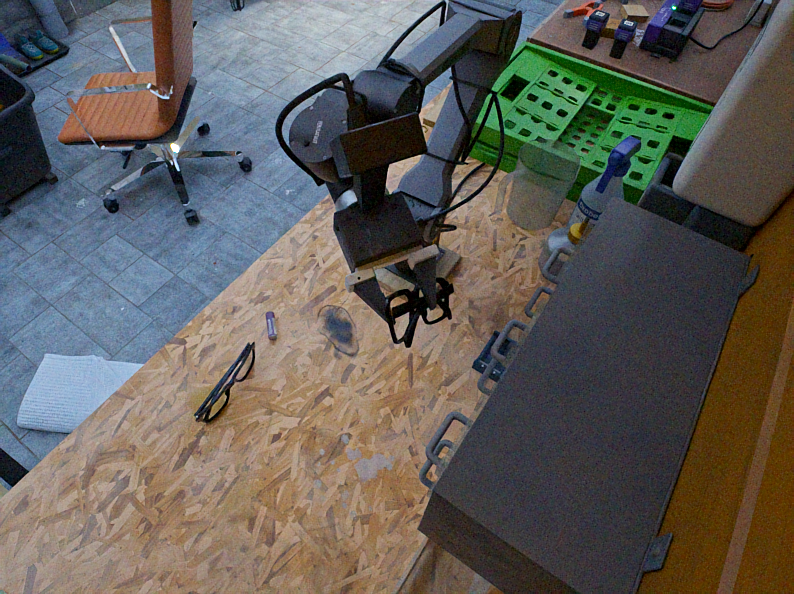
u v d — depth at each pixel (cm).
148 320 195.3
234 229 223.3
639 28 154.5
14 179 221.3
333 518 66.2
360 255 47.3
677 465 34.9
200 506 66.8
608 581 30.7
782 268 37.3
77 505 66.6
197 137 259.9
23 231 221.4
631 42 149.4
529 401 37.6
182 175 230.0
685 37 138.2
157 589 61.1
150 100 208.5
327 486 68.6
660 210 54.4
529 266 91.2
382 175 44.5
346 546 64.3
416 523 66.0
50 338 190.1
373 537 64.9
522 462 35.0
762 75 39.0
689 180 48.5
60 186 238.2
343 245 49.4
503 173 105.5
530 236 95.4
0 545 63.5
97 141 193.9
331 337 82.1
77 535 64.4
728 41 151.2
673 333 41.2
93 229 222.4
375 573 62.5
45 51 304.2
